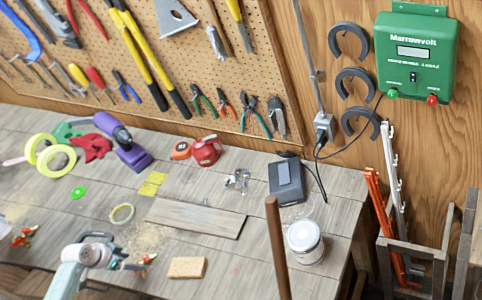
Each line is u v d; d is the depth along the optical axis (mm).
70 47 1581
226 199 1703
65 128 1950
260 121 1635
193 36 1410
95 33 1530
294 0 1190
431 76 1197
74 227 1664
